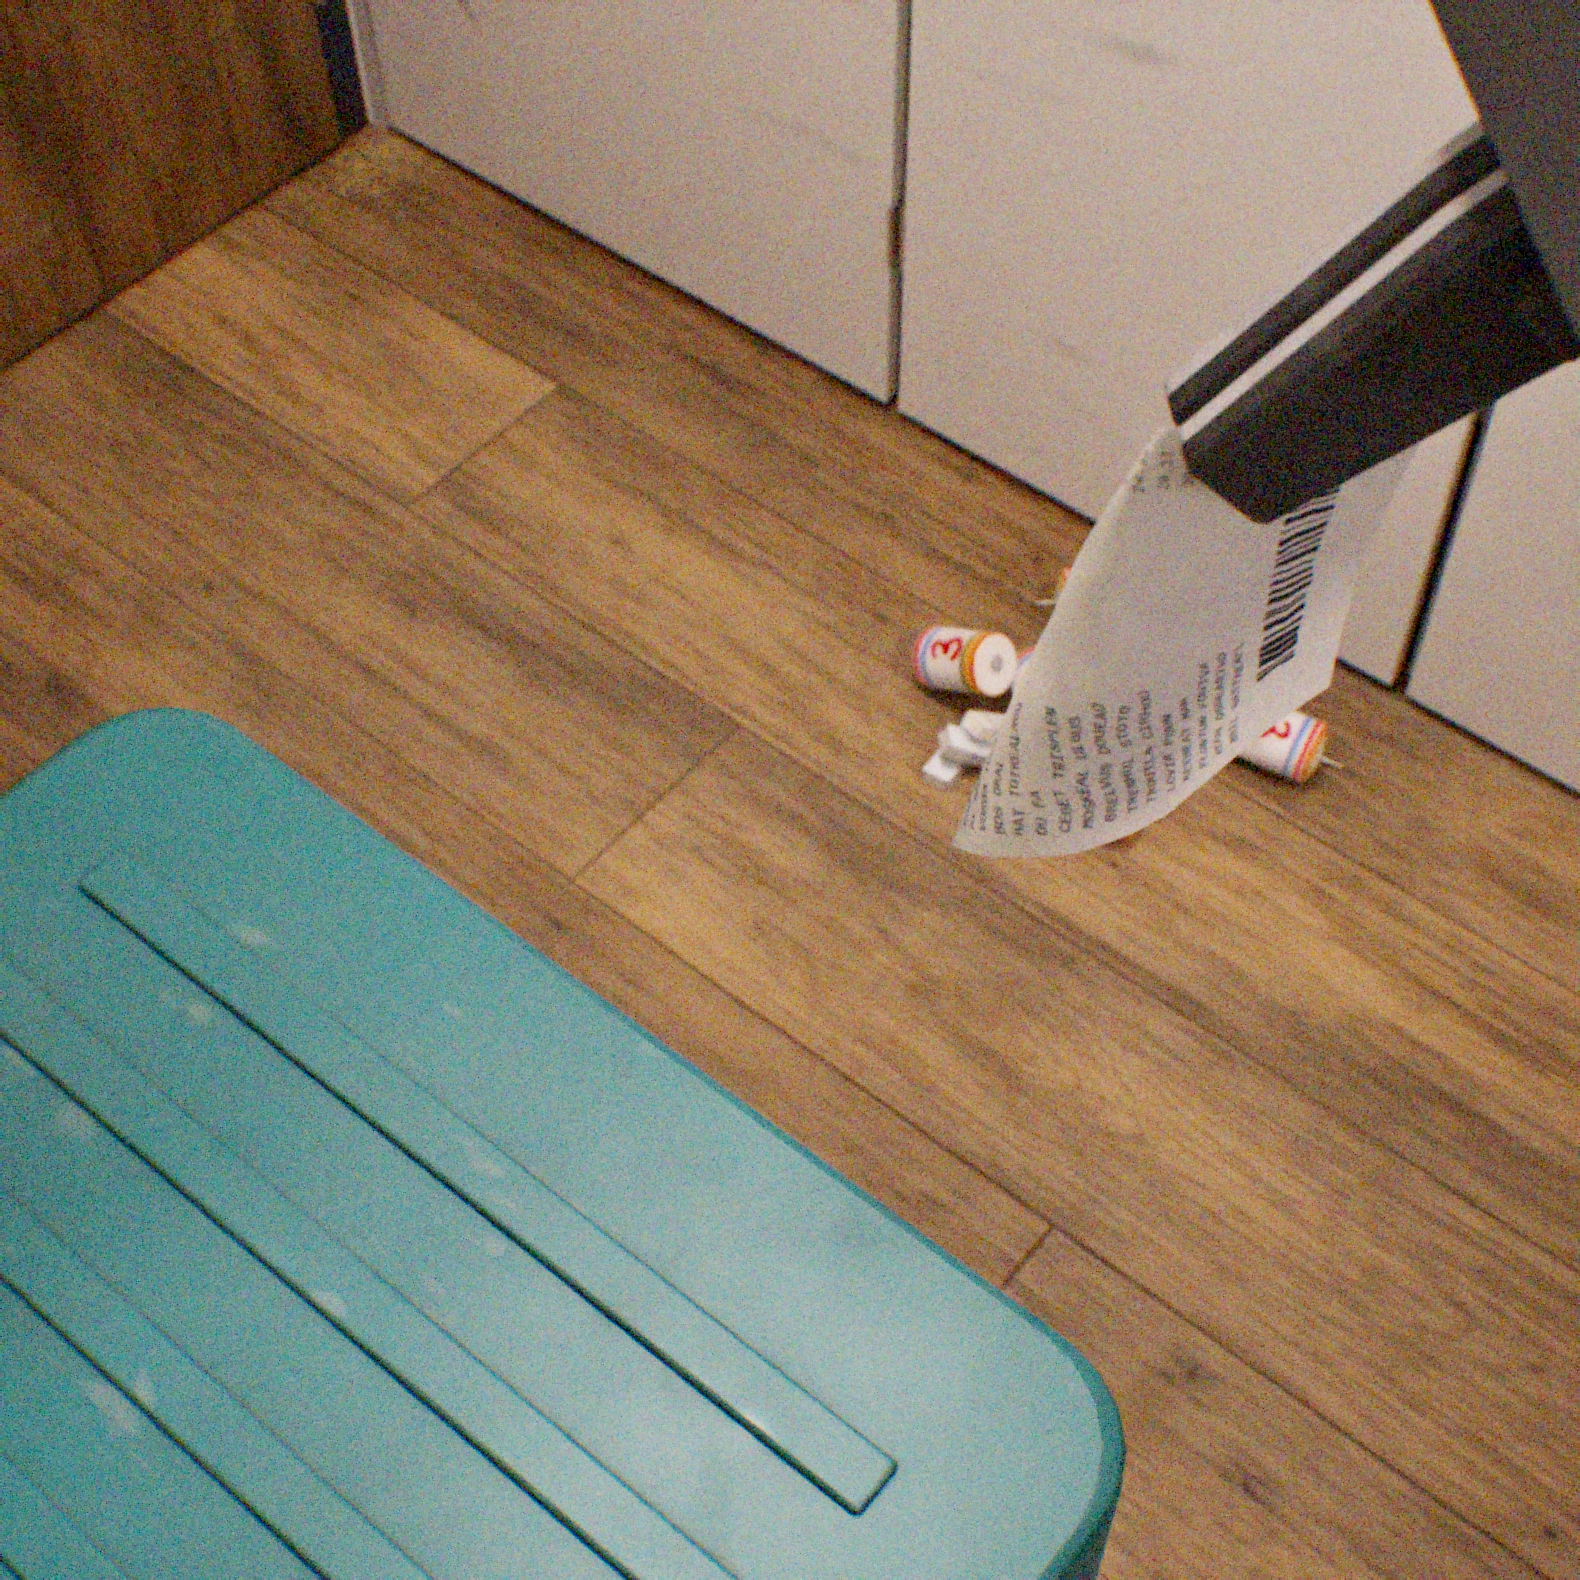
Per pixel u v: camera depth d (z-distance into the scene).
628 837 1.785
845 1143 1.621
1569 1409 1.498
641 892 1.753
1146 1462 1.480
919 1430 0.737
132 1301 0.767
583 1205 0.787
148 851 0.879
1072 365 1.861
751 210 2.009
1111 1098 1.641
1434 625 1.775
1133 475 0.348
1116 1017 1.682
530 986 0.841
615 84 2.023
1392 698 1.862
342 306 2.162
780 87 1.882
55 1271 0.770
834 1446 0.731
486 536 1.981
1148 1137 1.622
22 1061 0.823
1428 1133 1.622
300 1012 0.831
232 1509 0.724
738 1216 0.784
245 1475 0.727
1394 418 0.328
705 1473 0.729
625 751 1.836
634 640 1.907
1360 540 0.376
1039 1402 0.743
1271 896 1.745
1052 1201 1.593
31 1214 0.784
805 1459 0.728
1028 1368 0.750
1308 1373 1.515
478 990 0.840
